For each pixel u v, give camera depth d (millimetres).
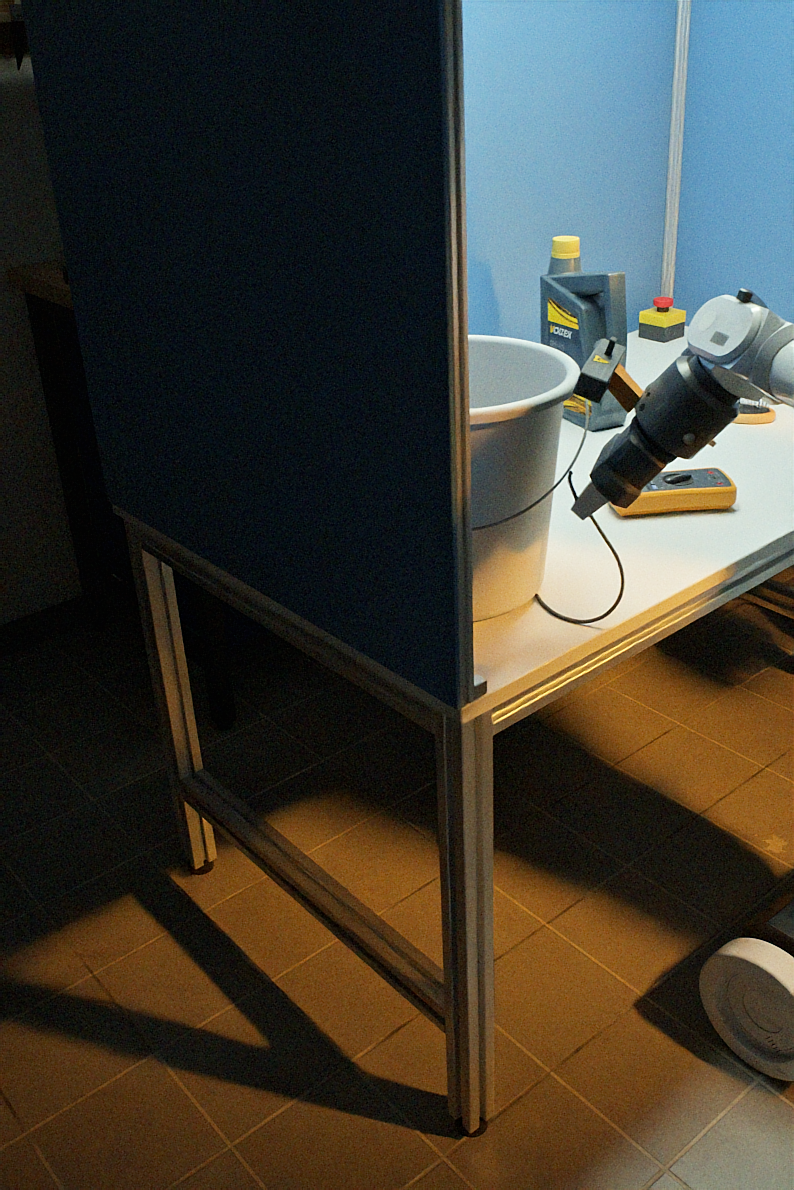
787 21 2016
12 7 2132
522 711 1271
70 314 2315
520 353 1386
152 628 1789
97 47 1290
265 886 2000
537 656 1264
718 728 2352
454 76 908
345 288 1083
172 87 1197
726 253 2277
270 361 1229
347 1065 1657
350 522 1214
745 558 1460
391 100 947
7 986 1820
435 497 1084
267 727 2434
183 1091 1629
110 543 2669
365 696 2523
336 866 2038
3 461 2593
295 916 1932
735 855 2012
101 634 2826
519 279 2126
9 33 2271
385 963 1547
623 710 2427
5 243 2428
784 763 2237
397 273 1016
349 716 2457
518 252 2101
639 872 1986
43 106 1444
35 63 1421
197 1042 1706
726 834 2062
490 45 1896
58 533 2745
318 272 1108
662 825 2093
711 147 2221
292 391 1215
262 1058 1674
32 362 2558
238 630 2372
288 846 1757
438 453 1058
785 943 1567
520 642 1293
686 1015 1706
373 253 1033
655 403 1171
